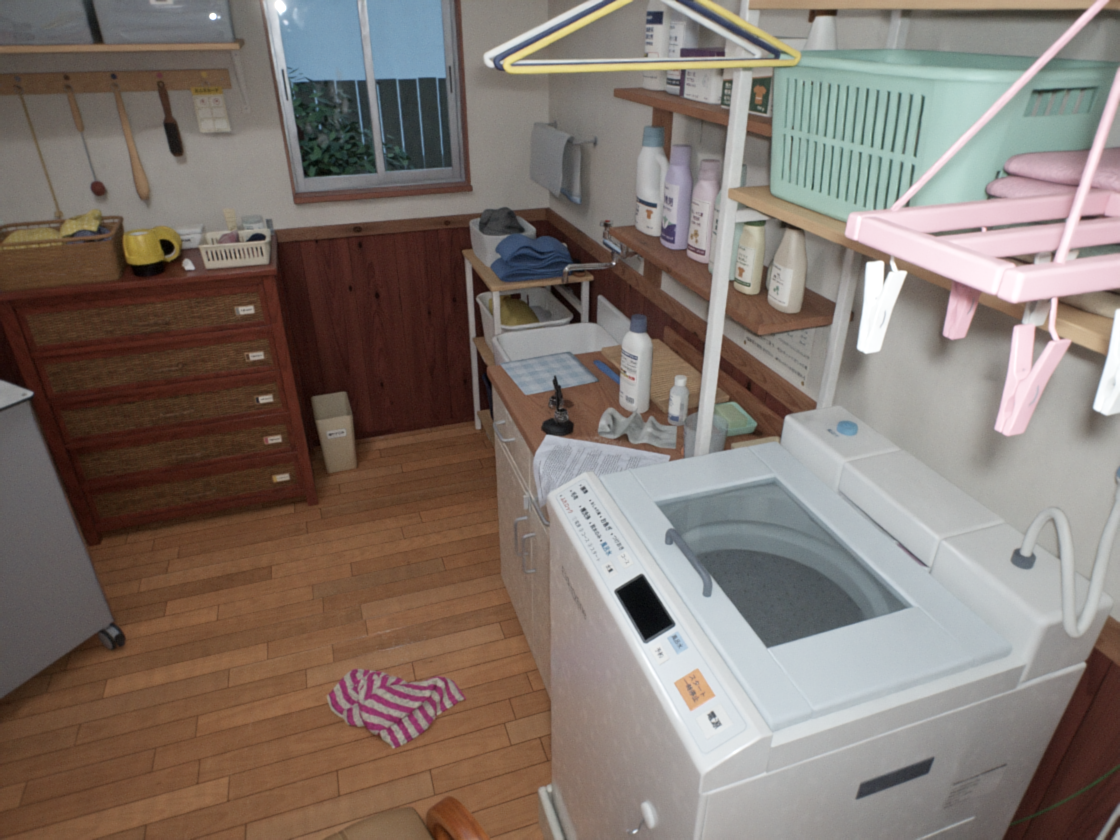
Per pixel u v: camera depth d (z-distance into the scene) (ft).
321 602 8.034
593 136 8.449
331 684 7.058
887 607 3.764
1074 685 3.365
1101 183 2.193
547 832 5.529
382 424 11.096
